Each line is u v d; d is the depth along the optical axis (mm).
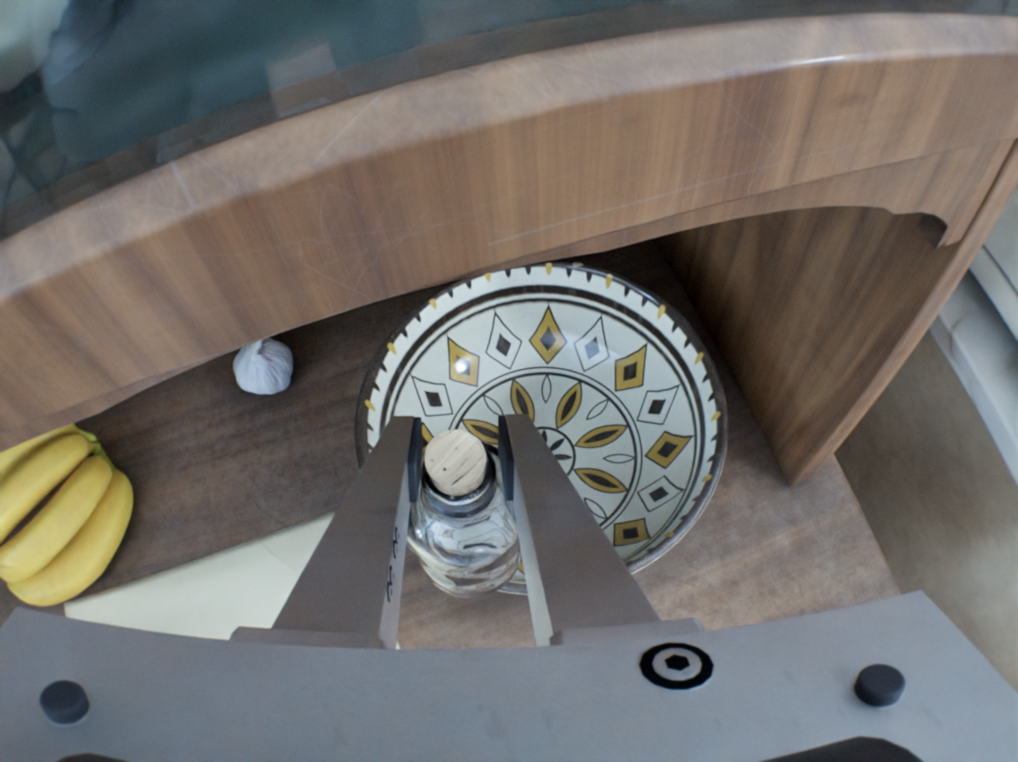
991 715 51
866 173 184
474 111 102
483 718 61
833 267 355
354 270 120
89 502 452
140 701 57
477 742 58
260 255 109
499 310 517
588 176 120
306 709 61
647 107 110
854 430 791
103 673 60
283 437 533
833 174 142
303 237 110
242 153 97
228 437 535
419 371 500
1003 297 516
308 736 57
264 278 114
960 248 249
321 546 120
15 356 103
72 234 93
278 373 531
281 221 105
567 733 59
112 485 486
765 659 68
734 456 504
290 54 150
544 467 158
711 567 461
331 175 101
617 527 461
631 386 513
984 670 58
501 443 181
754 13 110
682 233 550
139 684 60
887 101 125
